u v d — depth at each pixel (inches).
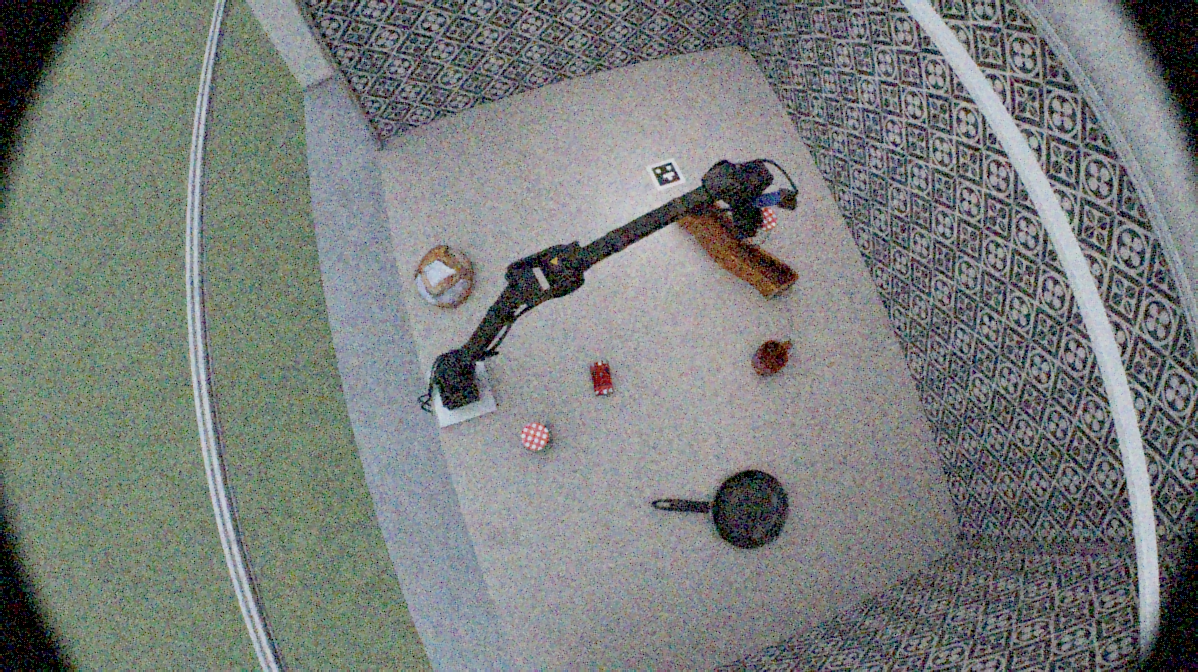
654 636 52.40
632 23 60.94
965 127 37.36
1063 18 24.76
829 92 55.62
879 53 44.17
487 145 65.68
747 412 57.91
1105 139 23.17
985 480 47.90
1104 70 23.34
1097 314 18.06
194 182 20.55
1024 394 39.67
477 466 56.67
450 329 60.13
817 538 54.61
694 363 59.17
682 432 57.47
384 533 86.02
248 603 16.30
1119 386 17.25
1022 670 23.68
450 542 85.85
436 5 48.80
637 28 62.06
